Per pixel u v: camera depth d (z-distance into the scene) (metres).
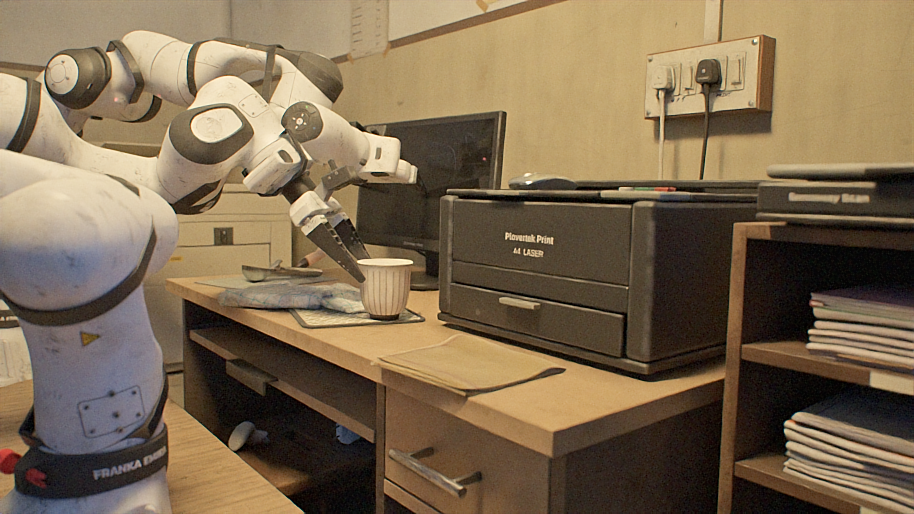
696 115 1.098
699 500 0.727
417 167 1.373
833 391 0.805
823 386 0.785
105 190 0.573
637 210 0.686
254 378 1.060
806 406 0.759
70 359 0.577
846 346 0.599
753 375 0.670
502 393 0.644
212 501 0.806
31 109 0.783
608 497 0.619
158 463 0.641
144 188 0.681
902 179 0.557
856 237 0.563
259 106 0.965
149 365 0.628
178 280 1.371
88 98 1.154
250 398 1.504
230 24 2.764
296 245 2.367
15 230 0.503
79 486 0.586
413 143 1.386
